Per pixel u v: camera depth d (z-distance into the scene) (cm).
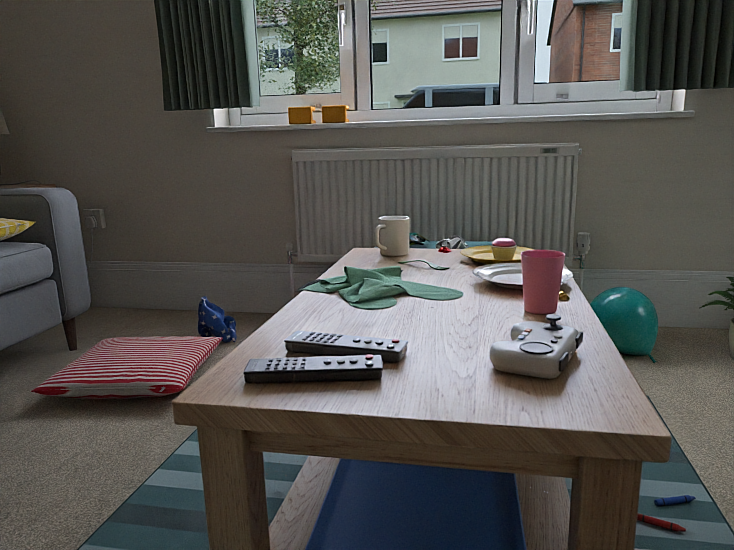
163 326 239.4
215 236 252.5
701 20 187.3
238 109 251.8
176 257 258.8
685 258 216.2
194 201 250.6
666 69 193.2
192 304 260.8
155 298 263.9
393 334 89.4
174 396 172.3
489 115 231.7
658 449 57.6
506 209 217.1
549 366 70.1
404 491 97.5
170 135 245.6
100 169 256.0
